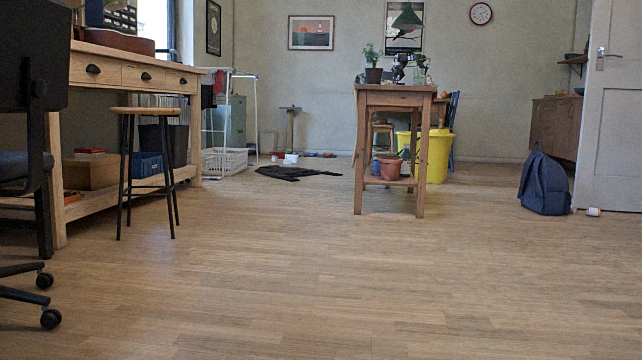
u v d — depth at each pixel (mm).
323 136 5879
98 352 1094
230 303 1408
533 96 5453
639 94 2800
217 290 1504
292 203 2905
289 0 5664
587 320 1342
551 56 5352
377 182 2613
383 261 1846
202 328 1241
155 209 2620
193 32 4594
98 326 1224
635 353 1148
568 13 5249
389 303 1444
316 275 1670
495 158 5620
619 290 1581
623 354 1144
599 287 1608
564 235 2312
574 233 2356
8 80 1021
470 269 1776
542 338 1231
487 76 5490
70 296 1405
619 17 2753
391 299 1475
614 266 1840
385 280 1640
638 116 2821
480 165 5318
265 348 1150
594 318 1356
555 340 1220
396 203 3002
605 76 2811
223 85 3945
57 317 1204
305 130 5898
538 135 5164
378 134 5780
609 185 2907
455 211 2812
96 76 2047
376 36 5593
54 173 1802
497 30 5390
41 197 1674
